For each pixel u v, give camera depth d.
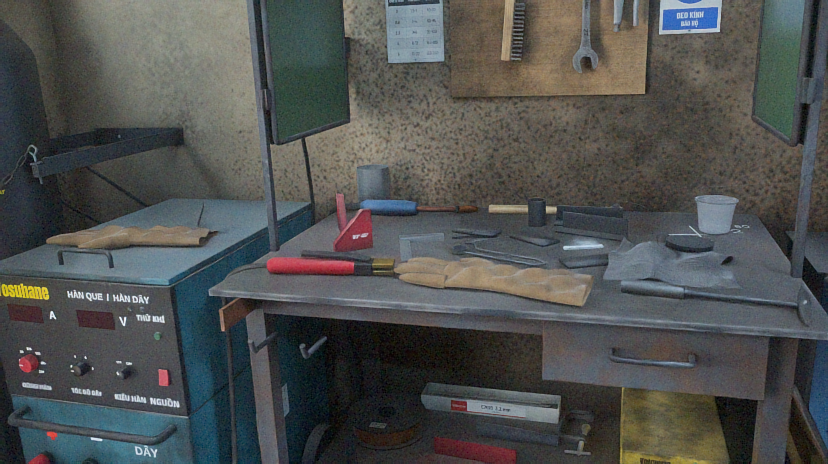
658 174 1.708
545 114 1.747
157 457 1.418
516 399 1.884
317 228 1.669
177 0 1.947
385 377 2.080
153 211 1.844
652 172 1.711
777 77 1.317
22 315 1.415
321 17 1.625
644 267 1.242
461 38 1.744
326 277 1.313
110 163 2.156
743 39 1.579
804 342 1.379
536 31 1.689
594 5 1.637
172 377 1.349
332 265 1.308
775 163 1.628
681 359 1.095
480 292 1.203
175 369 1.342
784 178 1.632
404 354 2.041
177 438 1.390
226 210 1.822
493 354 1.961
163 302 1.307
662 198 1.721
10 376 1.473
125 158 2.135
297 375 1.831
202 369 1.407
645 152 1.703
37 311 1.401
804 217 1.181
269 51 1.386
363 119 1.885
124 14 2.005
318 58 1.618
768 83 1.397
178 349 1.328
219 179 2.061
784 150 1.616
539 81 1.718
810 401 1.321
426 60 1.791
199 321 1.391
